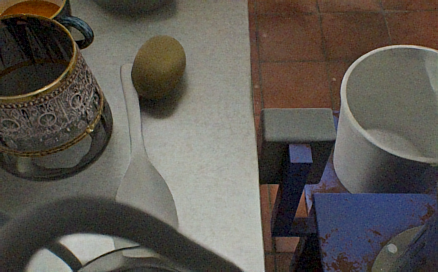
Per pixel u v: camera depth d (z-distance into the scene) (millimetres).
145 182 364
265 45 1548
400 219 865
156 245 106
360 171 994
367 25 1599
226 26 463
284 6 1644
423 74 1039
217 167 381
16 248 79
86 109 324
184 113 408
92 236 349
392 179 956
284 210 785
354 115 1120
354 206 876
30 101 291
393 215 869
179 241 110
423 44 1557
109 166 380
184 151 388
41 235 83
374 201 882
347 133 956
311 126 685
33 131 308
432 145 1104
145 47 387
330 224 856
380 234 849
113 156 384
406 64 1033
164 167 380
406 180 947
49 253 342
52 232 85
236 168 381
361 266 818
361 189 1047
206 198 366
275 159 715
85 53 441
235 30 461
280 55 1526
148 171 364
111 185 371
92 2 476
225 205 363
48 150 322
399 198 886
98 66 433
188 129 399
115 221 96
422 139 1128
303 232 860
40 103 295
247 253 344
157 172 360
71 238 348
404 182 956
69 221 88
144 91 393
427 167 890
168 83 387
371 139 881
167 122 403
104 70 431
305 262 1074
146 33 456
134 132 375
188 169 379
